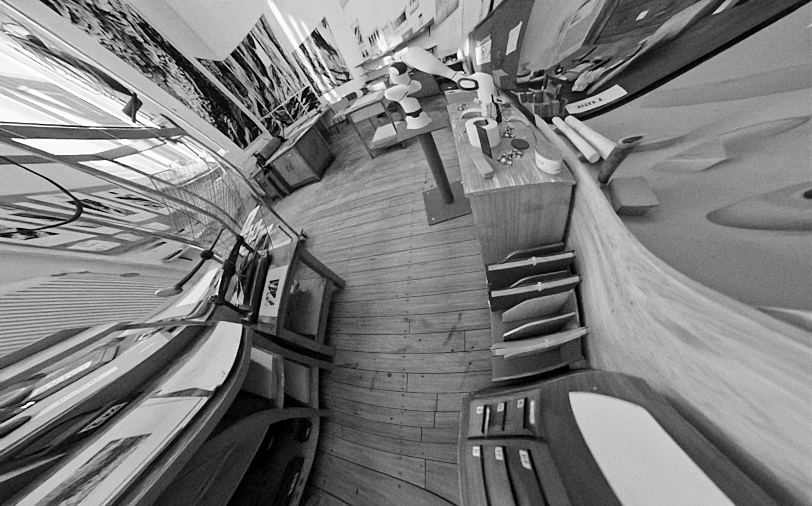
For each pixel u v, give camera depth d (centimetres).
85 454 78.6
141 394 91.1
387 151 298.3
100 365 119.2
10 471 84.4
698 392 40.1
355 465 107.7
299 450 110.0
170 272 248.9
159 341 110.7
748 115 59.0
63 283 211.8
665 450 38.3
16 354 84.9
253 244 202.9
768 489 40.3
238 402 118.5
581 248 84.1
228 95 339.3
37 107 234.9
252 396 105.8
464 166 90.4
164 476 64.2
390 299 175.1
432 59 70.3
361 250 212.8
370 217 232.9
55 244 210.9
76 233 215.4
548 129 80.4
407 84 104.9
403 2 276.3
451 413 115.8
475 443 43.0
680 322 37.3
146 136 110.0
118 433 78.7
